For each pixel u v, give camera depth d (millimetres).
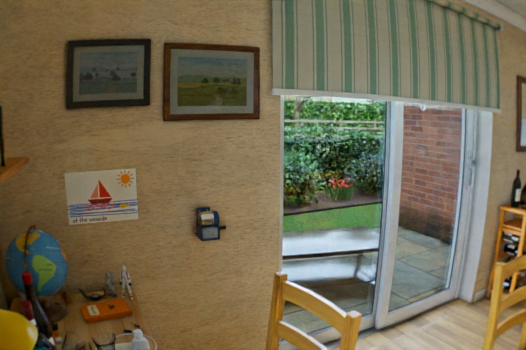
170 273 1660
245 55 1649
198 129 1624
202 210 1676
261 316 1898
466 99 2306
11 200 1316
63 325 1188
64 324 1196
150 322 1648
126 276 1442
